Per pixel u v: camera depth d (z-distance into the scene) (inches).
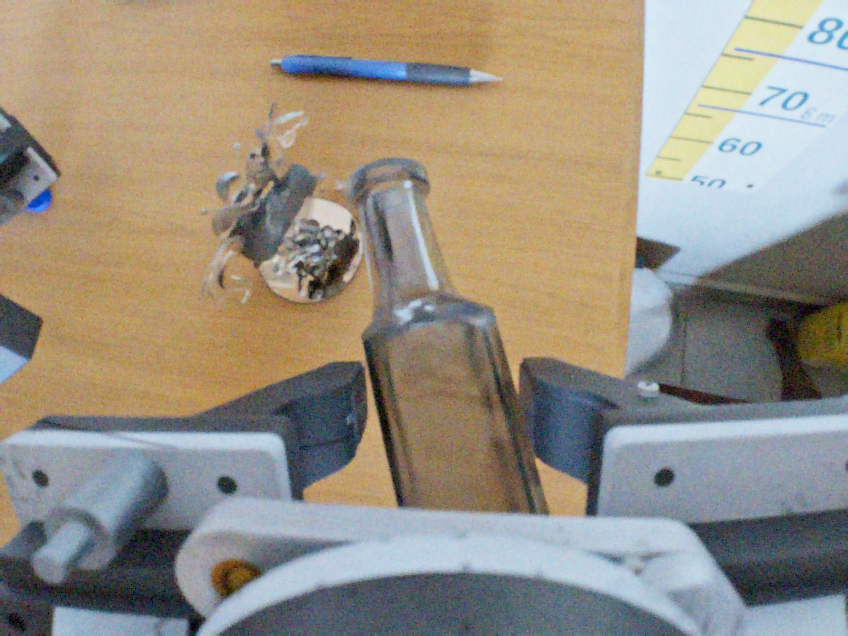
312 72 11.25
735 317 42.90
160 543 2.44
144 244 11.07
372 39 11.41
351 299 10.19
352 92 11.17
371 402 9.73
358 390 4.91
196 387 10.23
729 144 21.56
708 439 2.34
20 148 7.77
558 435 4.42
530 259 9.90
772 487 2.41
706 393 38.14
